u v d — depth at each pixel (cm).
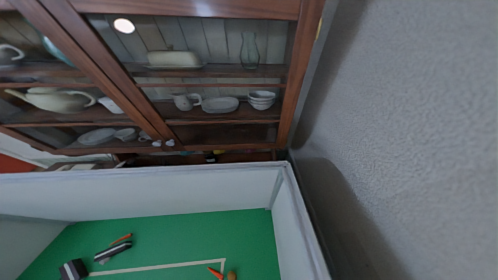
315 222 72.3
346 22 44.0
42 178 32.7
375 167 35.9
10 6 26.2
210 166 36.9
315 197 72.9
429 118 24.5
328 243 61.6
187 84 41.3
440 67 22.7
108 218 80.9
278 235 63.9
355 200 43.6
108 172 34.6
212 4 27.7
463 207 20.9
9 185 37.6
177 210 77.6
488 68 18.2
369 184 38.0
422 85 25.2
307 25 31.5
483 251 19.3
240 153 117.2
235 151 116.3
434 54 23.4
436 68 23.2
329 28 53.3
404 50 27.9
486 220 18.9
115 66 35.8
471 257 20.4
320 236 67.2
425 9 24.3
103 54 33.4
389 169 32.2
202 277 63.6
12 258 61.3
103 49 32.6
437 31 22.9
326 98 57.8
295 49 35.3
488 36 18.1
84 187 42.4
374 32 34.4
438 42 22.9
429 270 25.5
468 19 19.6
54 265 65.8
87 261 67.2
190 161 108.5
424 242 26.0
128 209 67.7
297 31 32.3
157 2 27.0
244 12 29.0
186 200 62.6
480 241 19.5
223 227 80.5
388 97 31.6
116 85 40.4
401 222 30.0
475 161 19.6
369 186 38.0
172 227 79.9
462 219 21.1
